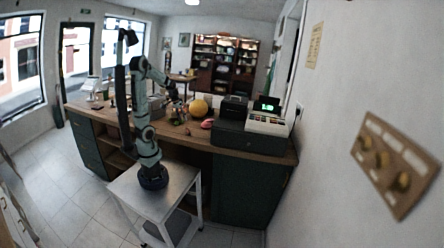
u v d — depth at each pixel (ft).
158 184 2.165
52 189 2.555
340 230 1.067
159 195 2.097
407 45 0.644
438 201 0.305
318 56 2.526
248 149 2.742
